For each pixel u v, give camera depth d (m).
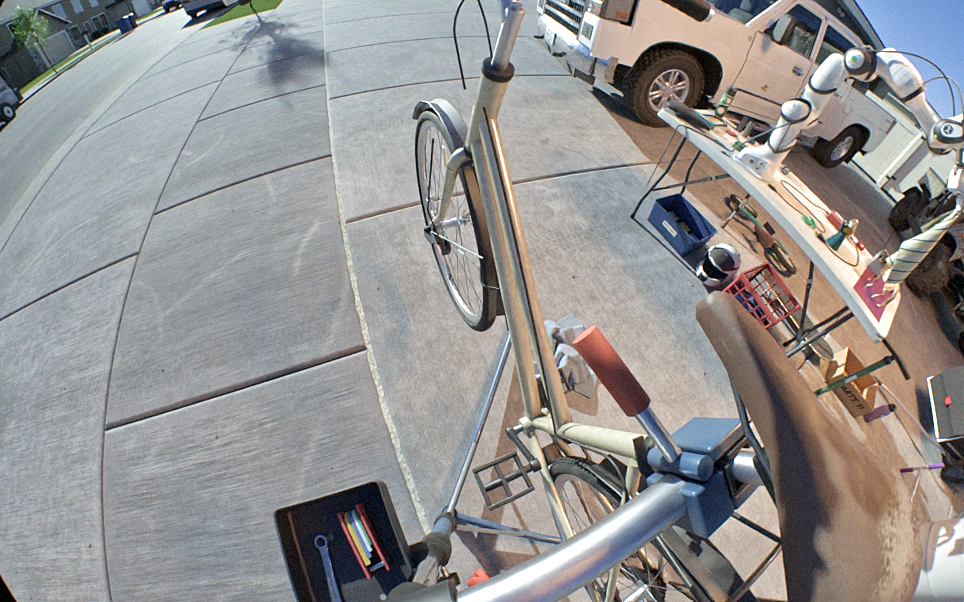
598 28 2.076
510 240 0.510
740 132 1.463
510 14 0.301
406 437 1.142
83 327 1.112
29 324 1.009
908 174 3.330
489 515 1.012
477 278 1.594
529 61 3.667
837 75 0.699
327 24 4.728
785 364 0.163
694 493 0.194
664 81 2.491
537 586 0.166
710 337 0.200
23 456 0.635
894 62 0.486
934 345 1.723
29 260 1.259
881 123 2.728
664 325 1.544
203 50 4.231
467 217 0.924
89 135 2.411
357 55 3.466
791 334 1.597
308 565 0.338
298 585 0.302
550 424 0.592
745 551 0.925
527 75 3.330
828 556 0.097
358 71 3.101
